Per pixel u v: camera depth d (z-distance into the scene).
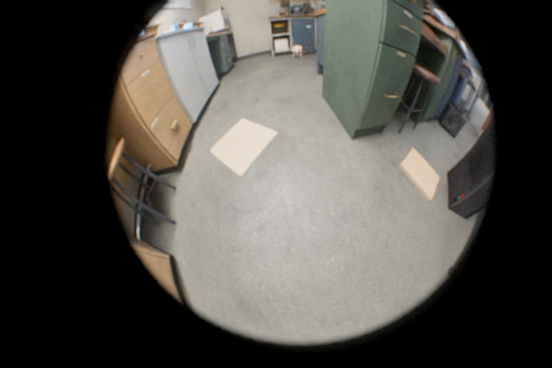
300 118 0.883
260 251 0.396
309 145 0.732
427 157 0.633
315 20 1.714
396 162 0.633
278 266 0.358
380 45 0.313
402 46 0.301
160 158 0.478
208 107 1.096
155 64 0.283
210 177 0.608
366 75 0.460
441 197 0.434
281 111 0.943
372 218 0.463
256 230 0.454
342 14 0.400
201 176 0.609
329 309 0.208
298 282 0.312
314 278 0.322
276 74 1.472
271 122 0.868
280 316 0.183
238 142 0.763
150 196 0.455
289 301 0.247
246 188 0.577
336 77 0.726
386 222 0.439
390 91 0.488
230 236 0.424
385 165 0.627
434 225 0.348
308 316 0.186
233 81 1.479
